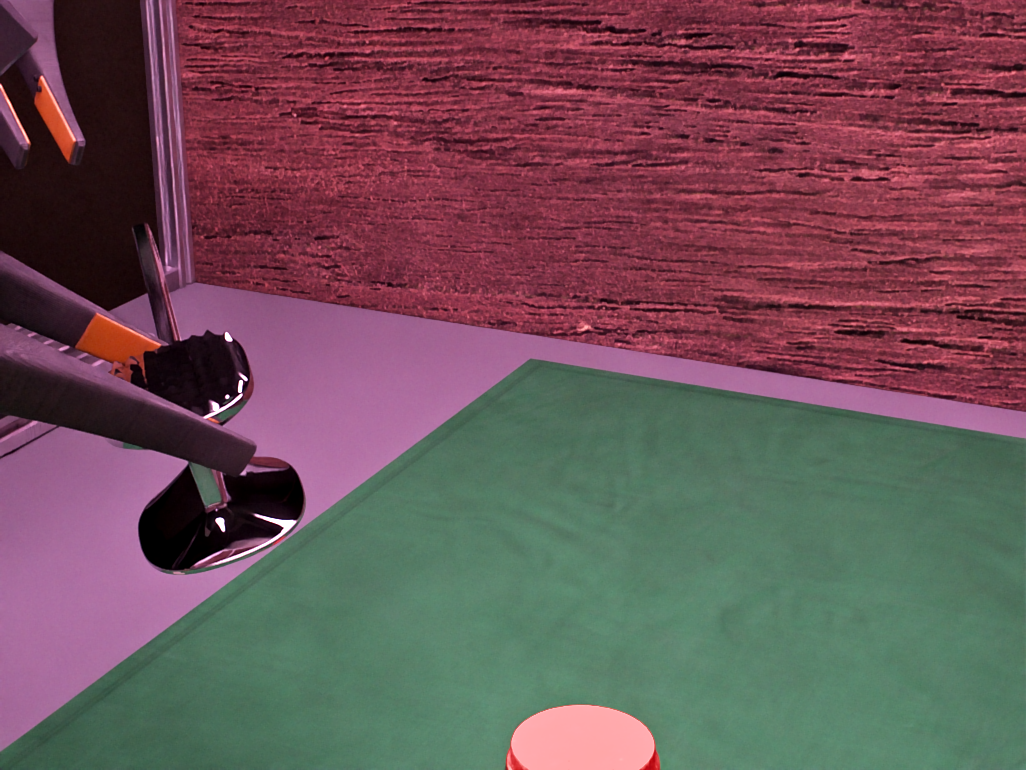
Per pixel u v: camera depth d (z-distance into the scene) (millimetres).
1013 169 1111
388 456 1094
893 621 893
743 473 1066
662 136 1207
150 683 839
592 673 847
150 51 1346
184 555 585
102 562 960
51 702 825
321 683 839
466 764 775
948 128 1120
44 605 914
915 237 1153
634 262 1248
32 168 2271
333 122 1318
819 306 1198
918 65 1115
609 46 1202
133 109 2169
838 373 1208
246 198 1376
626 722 602
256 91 1339
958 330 1161
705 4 1163
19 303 574
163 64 1344
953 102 1113
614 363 1246
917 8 1104
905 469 1070
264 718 810
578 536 986
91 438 1122
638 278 1251
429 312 1337
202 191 1392
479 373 1229
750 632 884
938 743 788
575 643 874
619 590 926
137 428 533
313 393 1194
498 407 1167
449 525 1000
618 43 1199
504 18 1229
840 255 1180
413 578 940
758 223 1198
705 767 772
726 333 1235
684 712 814
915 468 1072
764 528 995
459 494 1039
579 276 1271
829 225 1176
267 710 817
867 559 958
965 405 1169
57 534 993
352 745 789
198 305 1370
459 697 827
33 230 2305
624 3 1187
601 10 1196
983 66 1098
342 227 1346
